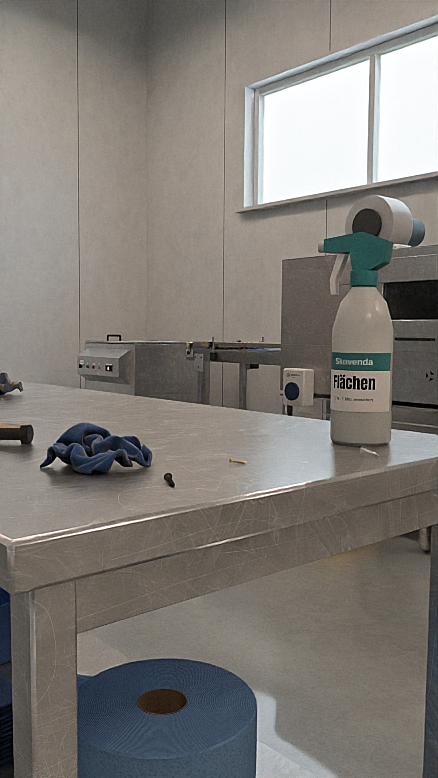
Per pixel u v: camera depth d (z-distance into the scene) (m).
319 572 2.951
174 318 6.663
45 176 6.198
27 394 1.610
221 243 6.107
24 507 0.582
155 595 0.623
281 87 5.644
